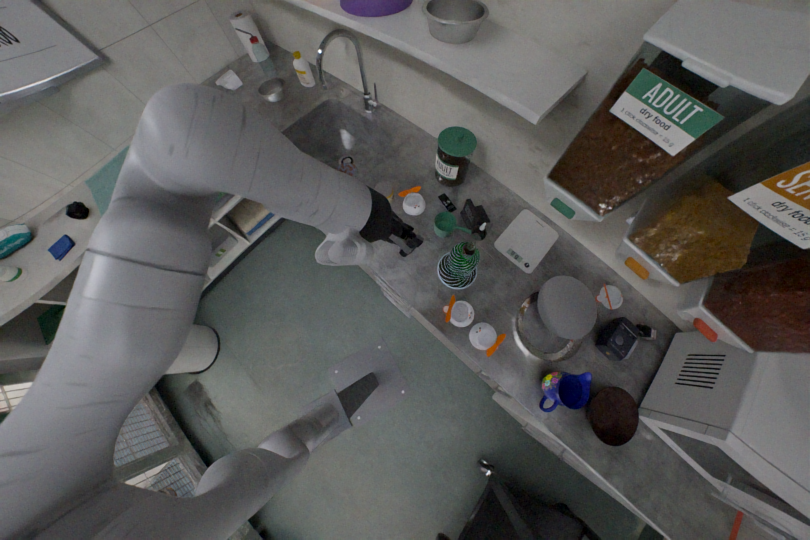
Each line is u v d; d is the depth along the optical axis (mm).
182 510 147
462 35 450
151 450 1289
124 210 121
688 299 523
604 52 406
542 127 634
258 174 164
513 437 1458
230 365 1592
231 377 1569
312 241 1848
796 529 472
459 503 1355
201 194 171
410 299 792
